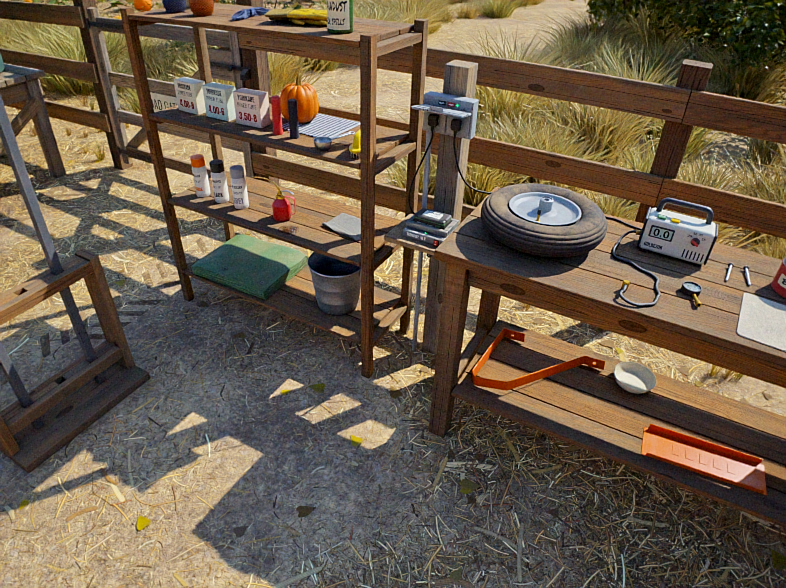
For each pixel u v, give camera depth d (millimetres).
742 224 2197
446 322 1824
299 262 2710
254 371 2425
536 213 1680
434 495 1933
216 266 2624
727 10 6723
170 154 4502
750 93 6291
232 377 2390
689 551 1757
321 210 2423
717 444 1803
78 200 3775
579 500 1924
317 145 1920
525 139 4047
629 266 1619
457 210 2133
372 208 1932
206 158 4441
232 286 2584
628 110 2201
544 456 2083
